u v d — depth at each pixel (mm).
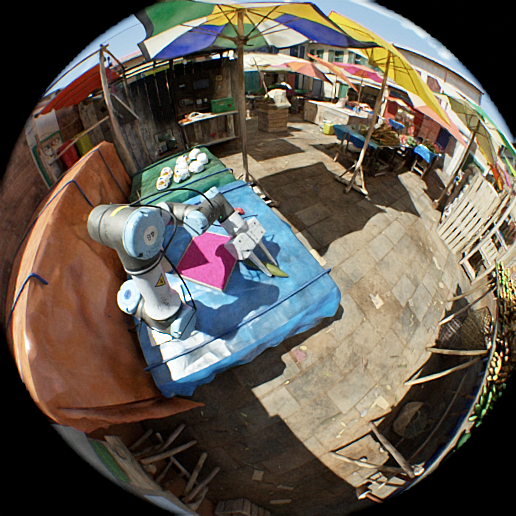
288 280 594
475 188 873
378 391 882
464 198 1245
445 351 690
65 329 182
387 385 895
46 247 194
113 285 524
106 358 290
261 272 610
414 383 766
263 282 589
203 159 1078
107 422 125
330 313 595
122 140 929
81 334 230
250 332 495
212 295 558
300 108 5234
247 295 562
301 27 380
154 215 203
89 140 1148
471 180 993
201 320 510
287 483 409
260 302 549
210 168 1081
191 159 1190
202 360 438
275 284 585
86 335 248
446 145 3574
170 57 614
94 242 495
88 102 866
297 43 675
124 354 380
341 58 4762
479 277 1121
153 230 208
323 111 3663
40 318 104
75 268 324
